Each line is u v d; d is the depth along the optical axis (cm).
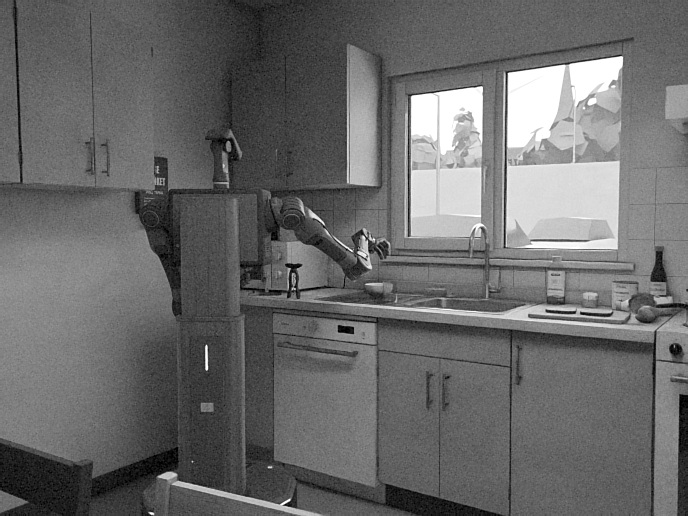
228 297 227.6
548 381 237.1
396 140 336.6
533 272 297.1
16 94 233.4
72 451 290.2
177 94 333.8
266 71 340.0
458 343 256.9
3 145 230.0
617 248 279.9
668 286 265.6
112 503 291.8
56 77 245.8
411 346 269.2
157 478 107.8
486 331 249.9
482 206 311.3
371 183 332.4
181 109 336.3
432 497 274.7
